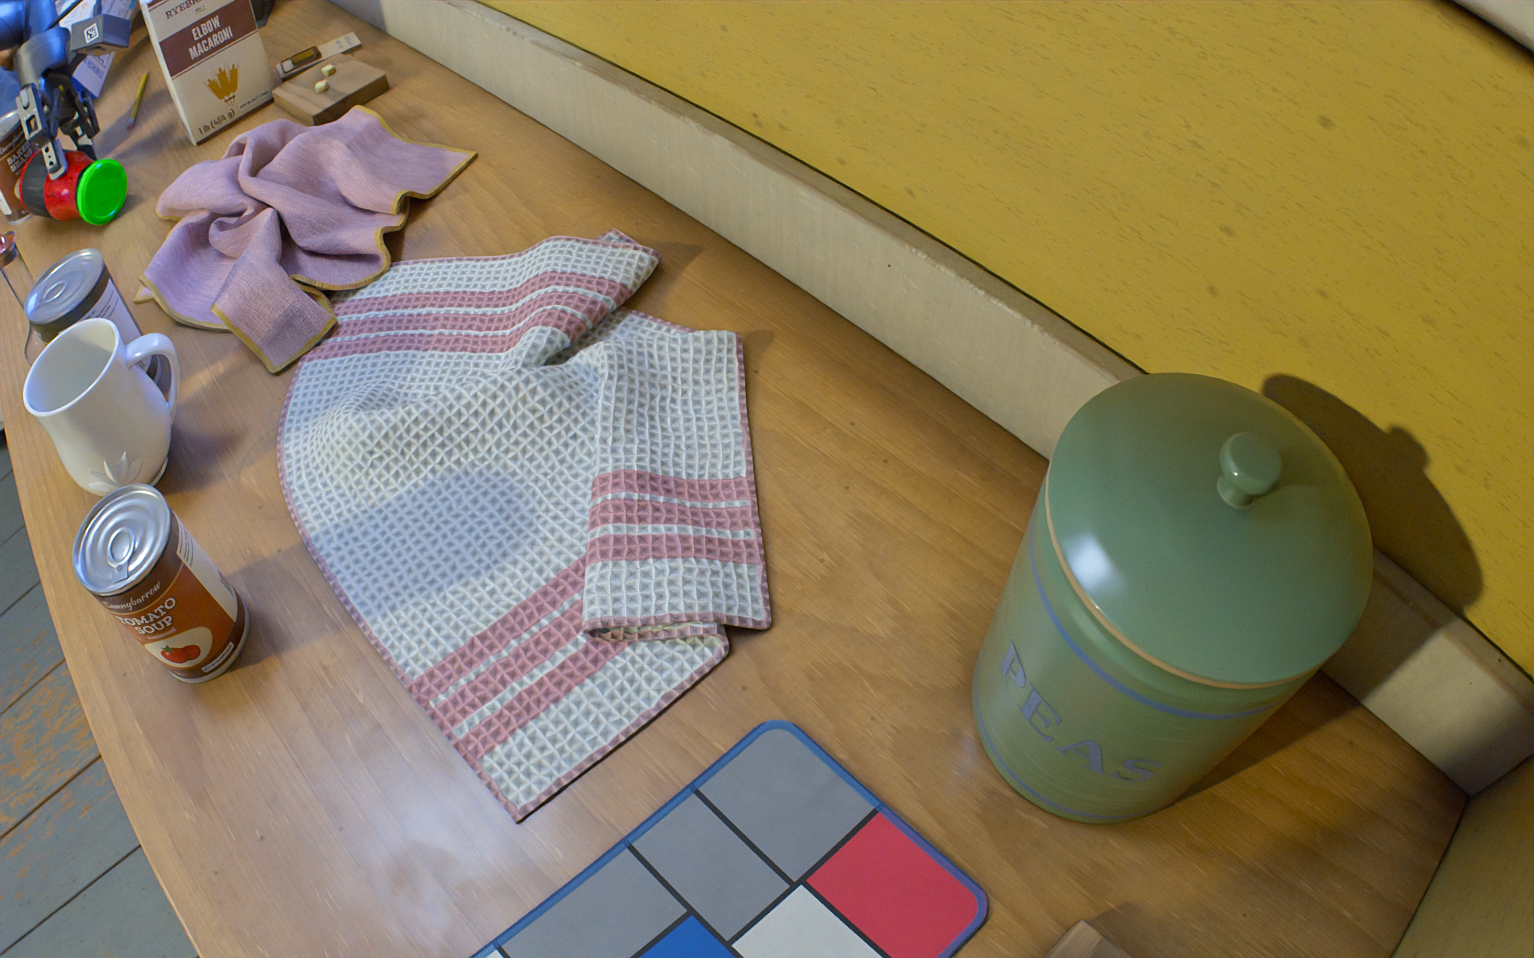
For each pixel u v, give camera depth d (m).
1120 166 0.411
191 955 1.097
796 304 0.634
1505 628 0.346
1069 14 0.380
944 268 0.522
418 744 0.444
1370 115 0.292
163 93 0.929
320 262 0.678
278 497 0.542
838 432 0.565
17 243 0.759
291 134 0.773
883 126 0.519
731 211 0.649
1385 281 0.327
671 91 0.654
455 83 0.853
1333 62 0.292
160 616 0.410
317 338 0.619
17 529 1.609
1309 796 0.404
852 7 0.478
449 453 0.545
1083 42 0.384
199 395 0.601
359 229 0.691
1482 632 0.360
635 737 0.448
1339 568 0.290
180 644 0.431
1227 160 0.362
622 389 0.561
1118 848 0.400
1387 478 0.376
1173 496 0.308
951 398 0.579
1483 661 0.348
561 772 0.433
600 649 0.476
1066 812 0.402
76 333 0.498
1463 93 0.251
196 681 0.458
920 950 0.375
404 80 0.867
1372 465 0.381
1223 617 0.282
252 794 0.420
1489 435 0.315
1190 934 0.367
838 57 0.511
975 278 0.515
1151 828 0.404
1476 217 0.274
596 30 0.677
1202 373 0.443
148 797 0.413
